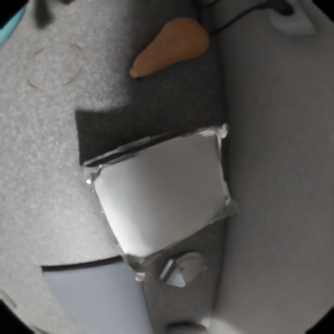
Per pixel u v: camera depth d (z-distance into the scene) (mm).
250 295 285
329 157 168
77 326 194
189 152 185
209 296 354
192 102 277
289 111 216
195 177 191
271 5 128
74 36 174
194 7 252
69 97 189
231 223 338
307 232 199
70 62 181
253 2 196
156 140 197
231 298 333
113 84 215
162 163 171
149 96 242
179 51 206
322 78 153
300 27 131
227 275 348
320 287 144
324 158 176
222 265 362
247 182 300
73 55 181
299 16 111
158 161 169
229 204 214
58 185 193
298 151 213
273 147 250
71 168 200
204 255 322
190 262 290
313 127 186
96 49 195
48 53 161
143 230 167
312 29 117
